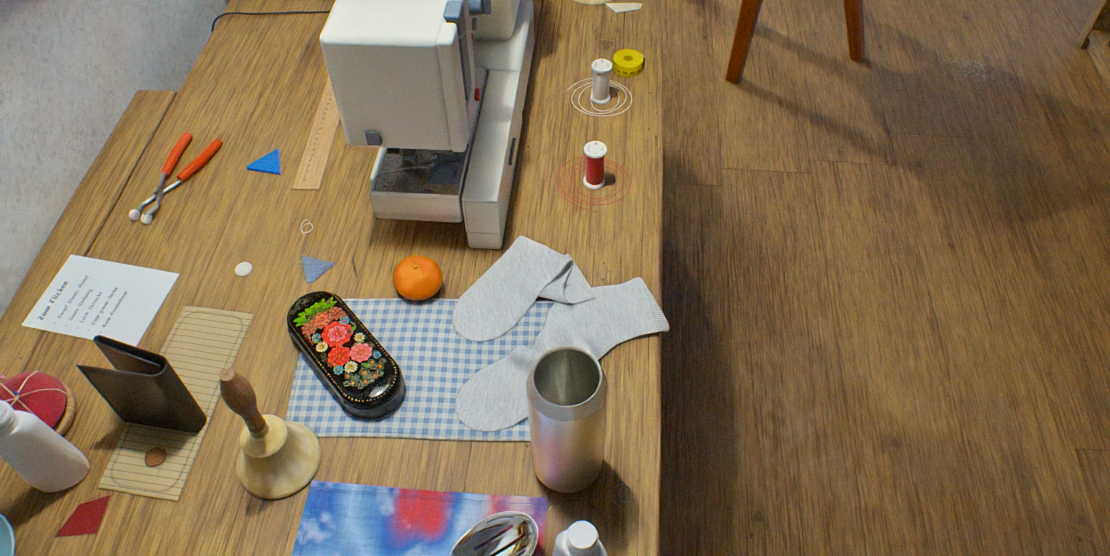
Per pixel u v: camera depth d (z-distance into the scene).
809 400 1.691
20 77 0.925
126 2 1.126
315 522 0.763
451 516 0.766
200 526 0.760
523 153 1.071
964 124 2.218
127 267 0.956
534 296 0.916
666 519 1.535
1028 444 1.620
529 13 1.125
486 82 1.047
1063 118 2.235
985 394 1.693
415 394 0.849
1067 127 2.212
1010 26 2.504
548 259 0.942
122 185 1.043
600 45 1.213
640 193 1.025
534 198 1.021
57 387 0.816
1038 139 2.181
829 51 2.417
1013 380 1.714
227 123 1.113
